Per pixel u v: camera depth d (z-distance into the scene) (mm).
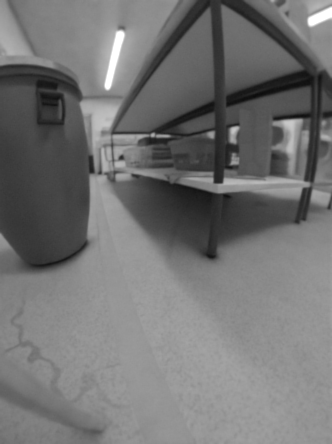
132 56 2435
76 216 483
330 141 1744
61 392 161
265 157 702
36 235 394
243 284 396
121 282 423
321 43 1341
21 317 277
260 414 132
